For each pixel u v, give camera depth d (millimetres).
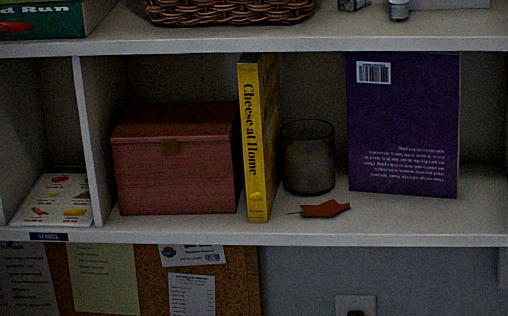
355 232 1402
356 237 1400
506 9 1355
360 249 1685
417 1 1357
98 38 1324
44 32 1330
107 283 1745
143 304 1757
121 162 1440
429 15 1341
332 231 1408
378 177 1490
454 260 1676
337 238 1403
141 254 1713
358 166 1491
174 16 1328
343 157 1604
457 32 1274
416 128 1440
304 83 1556
